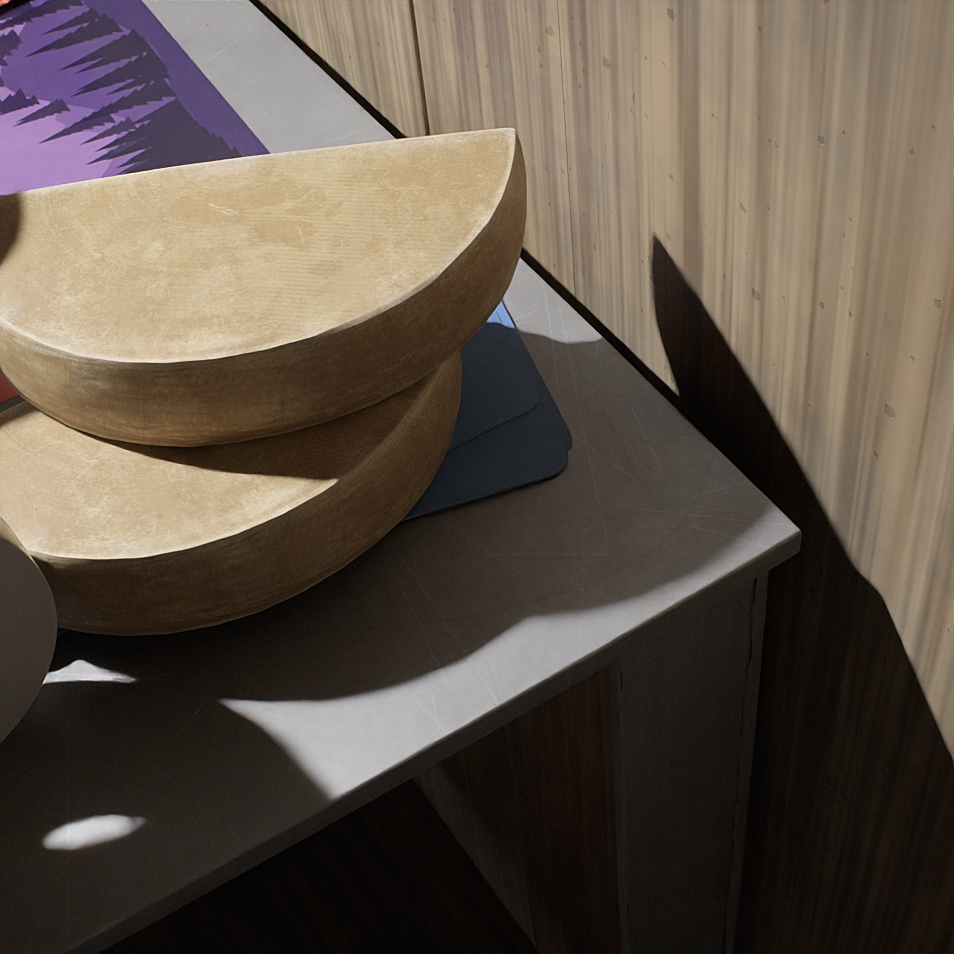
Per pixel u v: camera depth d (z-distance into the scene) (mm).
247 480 348
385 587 369
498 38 417
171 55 521
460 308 359
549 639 355
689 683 408
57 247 365
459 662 353
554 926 843
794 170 327
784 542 369
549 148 422
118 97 507
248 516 342
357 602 366
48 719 351
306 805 332
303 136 484
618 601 361
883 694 398
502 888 913
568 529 376
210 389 341
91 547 340
